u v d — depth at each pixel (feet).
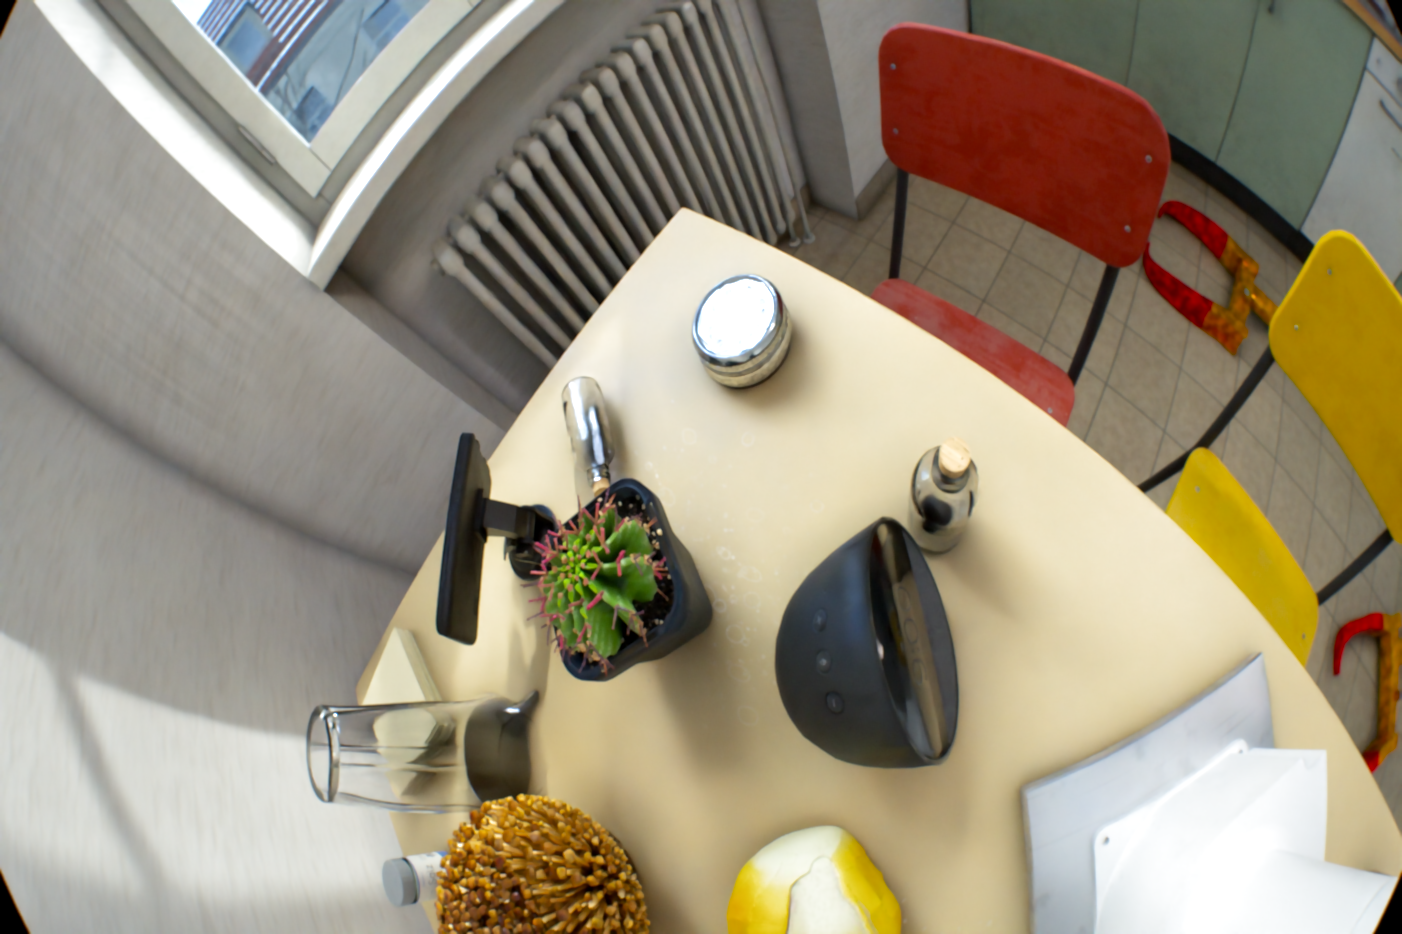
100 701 0.396
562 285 3.059
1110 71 2.792
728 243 1.421
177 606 0.919
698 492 1.143
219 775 0.731
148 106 0.618
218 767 0.746
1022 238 3.486
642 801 0.912
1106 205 1.085
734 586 1.018
